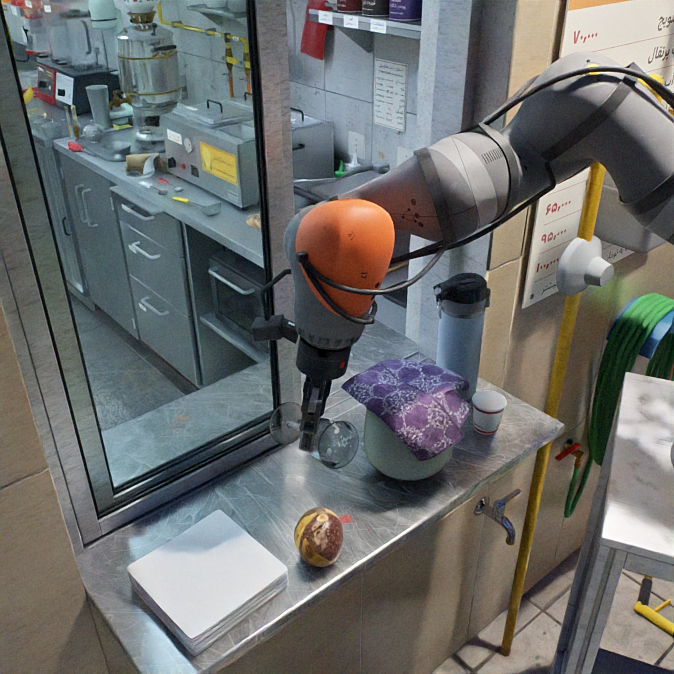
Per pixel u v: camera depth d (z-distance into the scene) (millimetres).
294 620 1414
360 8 2164
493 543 1881
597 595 1144
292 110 2648
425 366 1199
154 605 977
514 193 996
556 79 950
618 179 1006
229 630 966
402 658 1809
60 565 976
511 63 1155
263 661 1401
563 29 1184
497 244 1332
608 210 1403
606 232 1424
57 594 994
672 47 1420
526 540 1765
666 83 1462
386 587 1601
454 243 1028
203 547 1048
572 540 2268
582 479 2084
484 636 2066
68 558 980
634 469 1198
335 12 2210
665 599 2166
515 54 1149
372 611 1605
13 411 837
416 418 1096
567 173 1070
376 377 1168
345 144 2609
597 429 1918
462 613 1939
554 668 1825
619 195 1085
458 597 1879
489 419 1286
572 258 1331
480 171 957
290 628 1415
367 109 2456
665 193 975
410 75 2253
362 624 1600
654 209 998
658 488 1159
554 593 2188
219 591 981
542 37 1174
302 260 930
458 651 2026
